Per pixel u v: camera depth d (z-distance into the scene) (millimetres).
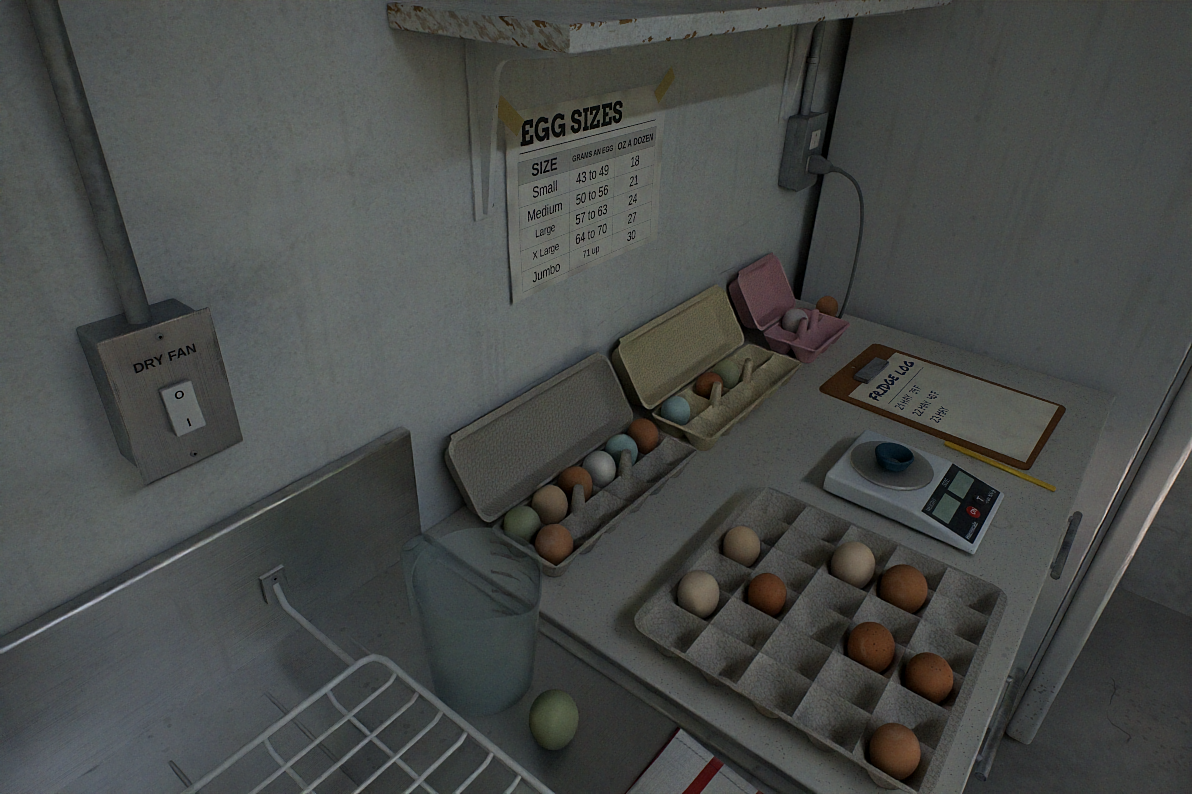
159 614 639
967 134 1248
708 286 1279
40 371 520
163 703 674
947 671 688
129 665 633
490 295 855
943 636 759
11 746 577
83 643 594
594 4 681
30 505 545
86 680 607
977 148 1247
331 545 769
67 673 592
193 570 650
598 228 967
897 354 1325
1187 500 1933
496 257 841
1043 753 1677
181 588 647
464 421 896
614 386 1052
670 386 1146
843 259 1466
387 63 648
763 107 1211
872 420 1147
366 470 771
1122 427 1277
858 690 721
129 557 620
